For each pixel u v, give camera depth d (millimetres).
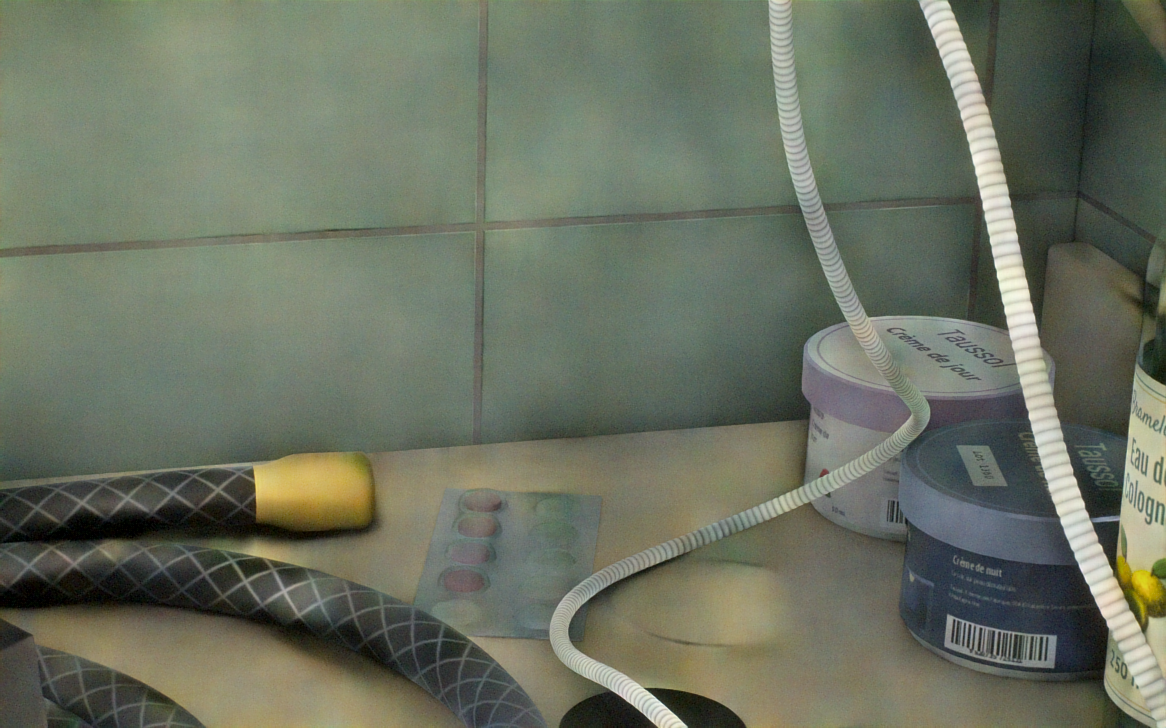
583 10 739
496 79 738
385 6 723
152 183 722
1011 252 420
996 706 614
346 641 626
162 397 742
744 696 615
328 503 686
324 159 732
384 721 599
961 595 627
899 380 600
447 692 594
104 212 720
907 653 639
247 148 726
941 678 627
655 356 779
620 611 657
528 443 761
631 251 766
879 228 785
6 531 672
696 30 750
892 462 695
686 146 760
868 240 785
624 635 644
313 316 746
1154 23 692
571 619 650
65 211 718
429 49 730
